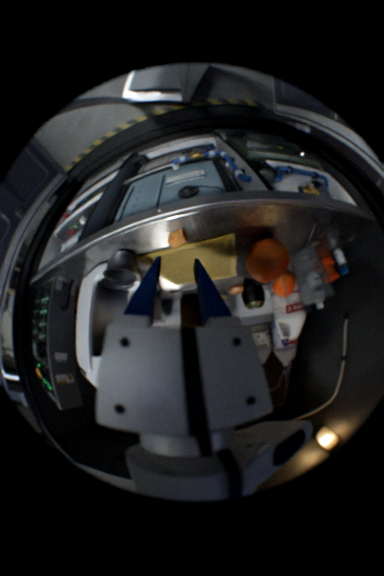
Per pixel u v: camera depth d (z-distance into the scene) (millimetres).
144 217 209
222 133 399
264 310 649
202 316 139
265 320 646
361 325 220
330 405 208
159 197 404
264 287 639
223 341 86
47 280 354
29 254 359
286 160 281
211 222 227
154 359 70
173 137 566
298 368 658
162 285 510
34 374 209
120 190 518
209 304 130
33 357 262
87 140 354
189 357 73
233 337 89
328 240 255
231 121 435
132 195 468
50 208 461
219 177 393
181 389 59
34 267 407
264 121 374
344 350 277
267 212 200
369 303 192
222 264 374
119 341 72
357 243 244
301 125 194
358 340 217
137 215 216
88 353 243
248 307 450
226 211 203
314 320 593
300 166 260
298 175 299
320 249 303
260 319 653
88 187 547
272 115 304
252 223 229
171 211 199
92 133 319
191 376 64
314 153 254
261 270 241
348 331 294
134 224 211
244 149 300
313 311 615
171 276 425
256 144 304
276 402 699
